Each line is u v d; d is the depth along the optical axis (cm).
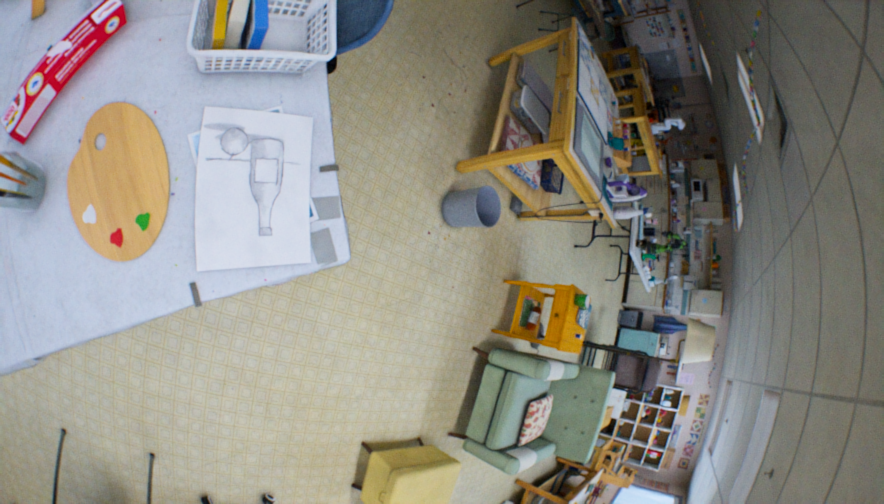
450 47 178.8
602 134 161.3
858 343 33.6
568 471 357.9
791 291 124.0
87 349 52.2
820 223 79.4
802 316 99.1
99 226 26.4
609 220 176.4
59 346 18.8
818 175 76.2
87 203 24.1
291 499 110.7
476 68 198.3
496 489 248.3
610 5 479.3
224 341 97.7
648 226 307.4
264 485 102.0
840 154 48.3
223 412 94.1
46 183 16.7
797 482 43.0
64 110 16.9
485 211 182.6
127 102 27.2
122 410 60.0
